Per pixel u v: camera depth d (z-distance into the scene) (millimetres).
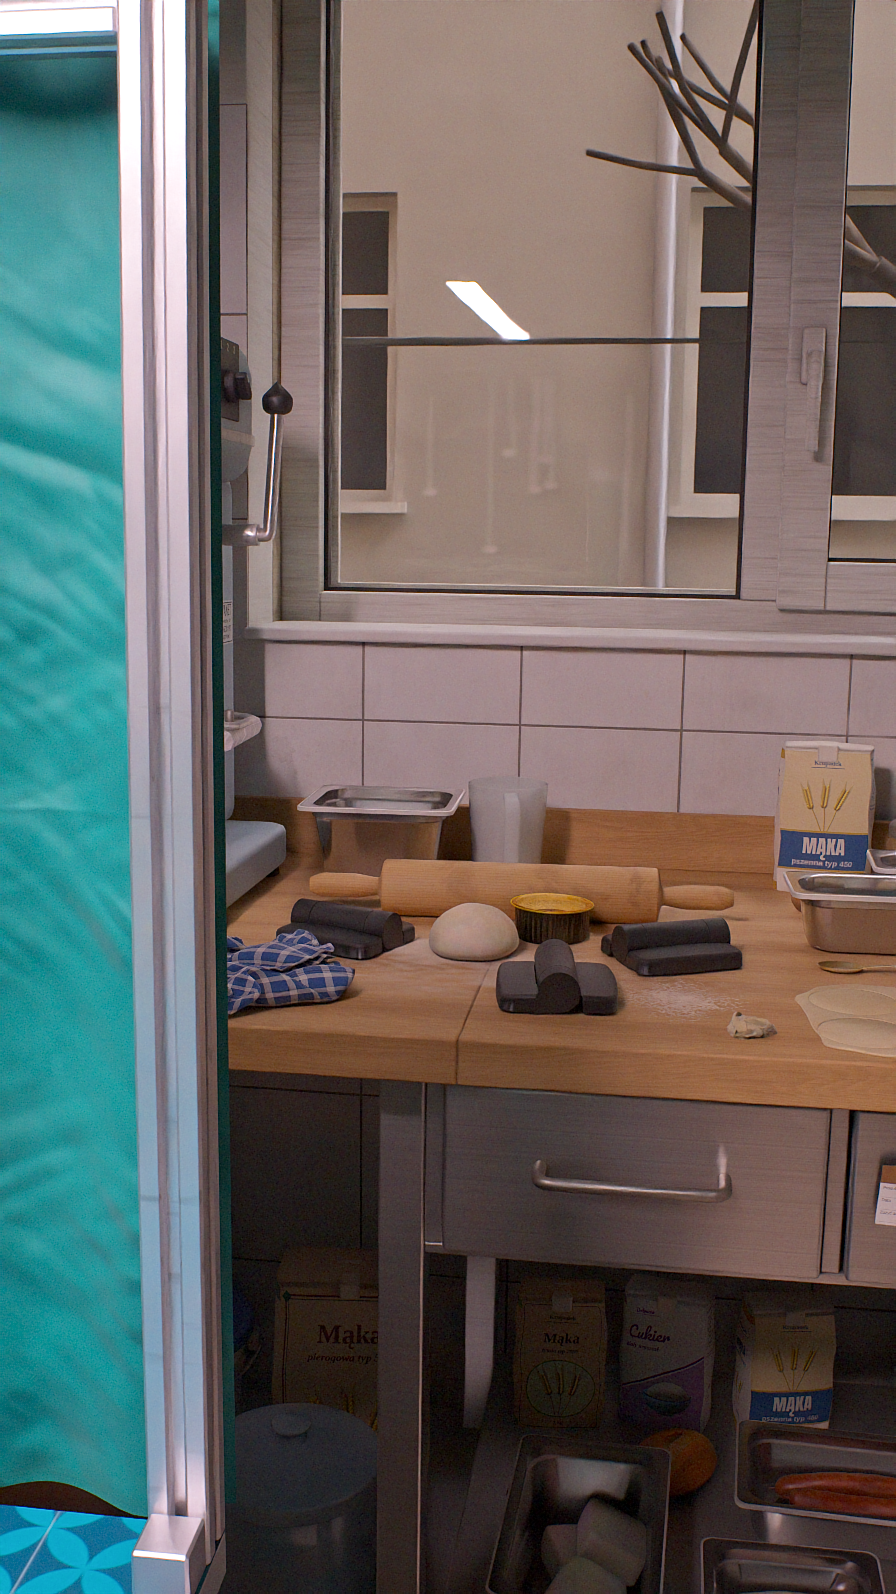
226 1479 750
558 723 1877
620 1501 1601
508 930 1446
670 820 1848
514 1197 1245
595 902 1568
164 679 641
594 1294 1793
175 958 655
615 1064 1201
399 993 1336
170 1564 671
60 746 695
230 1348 737
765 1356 1757
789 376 1904
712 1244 1226
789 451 1919
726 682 1838
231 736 1492
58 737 695
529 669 1871
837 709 1824
